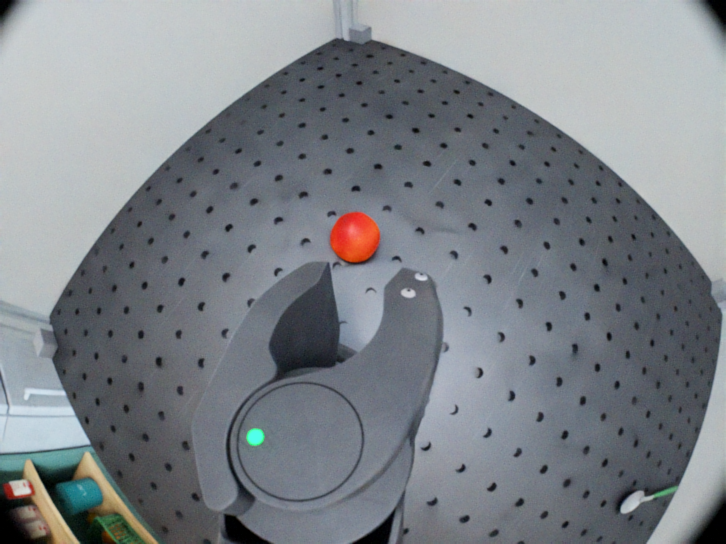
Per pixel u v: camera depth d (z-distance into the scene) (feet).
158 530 0.671
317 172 1.251
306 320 0.425
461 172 1.232
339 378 0.274
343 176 1.237
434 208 1.166
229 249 1.130
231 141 1.361
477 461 0.809
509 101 1.436
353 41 1.699
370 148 1.293
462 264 1.074
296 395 0.259
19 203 0.648
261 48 1.363
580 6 0.689
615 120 1.023
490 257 1.081
